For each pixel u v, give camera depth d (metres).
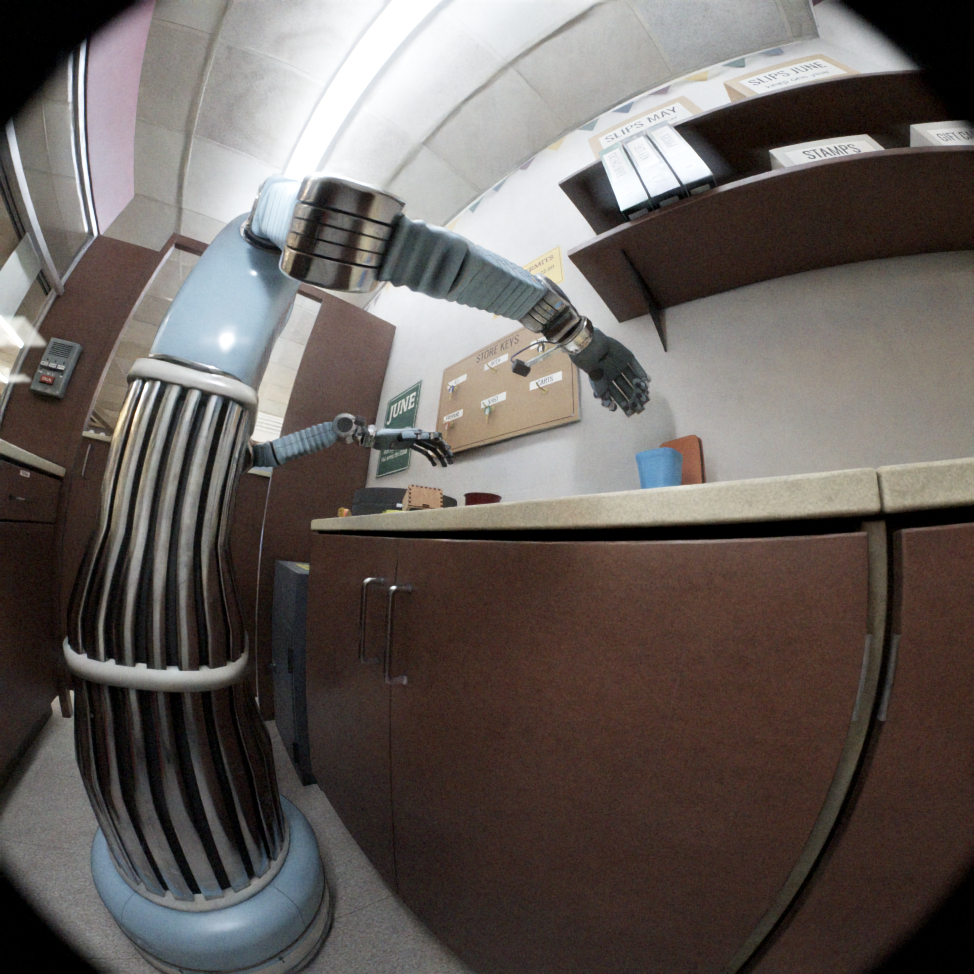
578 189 0.551
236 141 0.742
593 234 0.754
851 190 0.155
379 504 0.697
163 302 1.768
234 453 0.373
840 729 0.092
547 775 0.225
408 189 1.304
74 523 0.560
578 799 0.199
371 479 1.467
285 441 0.690
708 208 0.318
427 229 0.205
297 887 0.237
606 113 0.764
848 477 0.121
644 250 0.443
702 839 0.123
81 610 0.181
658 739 0.174
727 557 0.173
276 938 0.139
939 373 0.177
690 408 0.532
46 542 0.440
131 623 0.218
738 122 0.257
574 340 0.408
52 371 0.444
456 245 0.223
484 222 1.236
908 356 0.221
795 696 0.120
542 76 0.641
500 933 0.186
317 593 0.709
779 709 0.125
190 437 0.324
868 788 0.061
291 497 1.225
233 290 0.326
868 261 0.245
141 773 0.163
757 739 0.128
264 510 1.141
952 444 0.169
